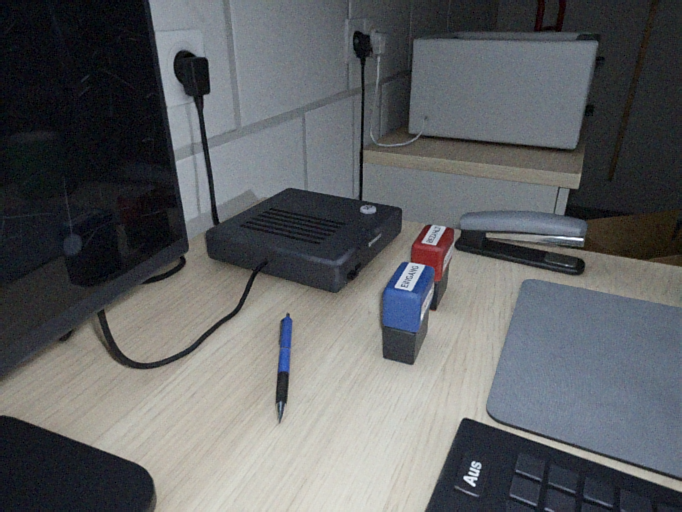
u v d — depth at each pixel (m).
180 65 0.568
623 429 0.352
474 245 0.608
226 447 0.346
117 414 0.375
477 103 1.128
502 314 0.490
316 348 0.444
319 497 0.310
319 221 0.598
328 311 0.498
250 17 0.693
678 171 2.247
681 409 0.369
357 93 1.069
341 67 0.974
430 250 0.466
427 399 0.386
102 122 0.317
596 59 1.062
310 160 0.933
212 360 0.430
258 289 0.537
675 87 2.126
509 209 1.040
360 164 1.101
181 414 0.374
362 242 0.548
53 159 0.289
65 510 0.289
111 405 0.383
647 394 0.384
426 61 1.138
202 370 0.419
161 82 0.362
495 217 0.582
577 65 1.013
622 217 1.423
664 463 0.326
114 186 0.335
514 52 1.053
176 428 0.362
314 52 0.869
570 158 1.049
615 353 0.428
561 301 0.503
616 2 2.094
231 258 0.572
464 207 1.081
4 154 0.262
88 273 0.326
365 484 0.318
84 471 0.313
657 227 1.471
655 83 2.151
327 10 0.882
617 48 2.158
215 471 0.328
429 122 1.193
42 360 0.433
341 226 0.584
